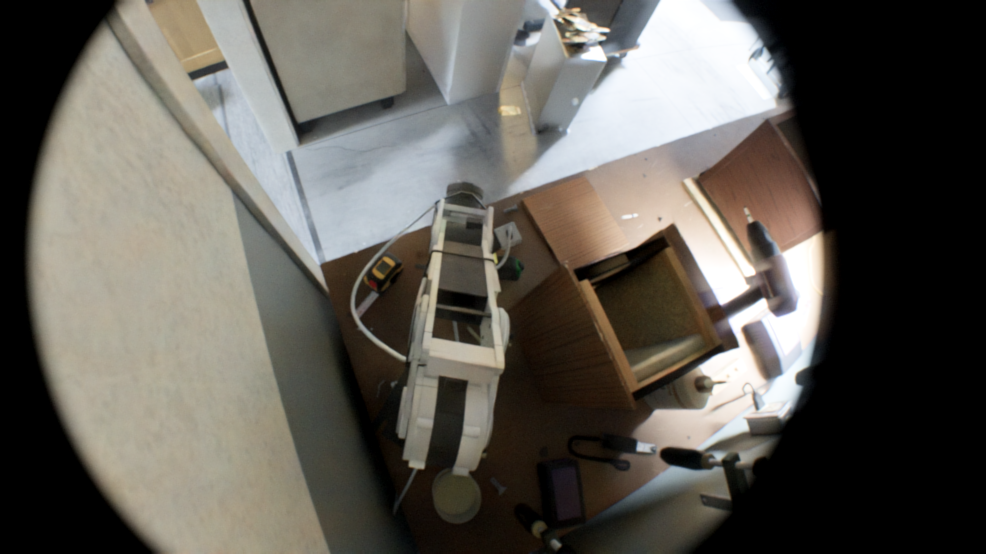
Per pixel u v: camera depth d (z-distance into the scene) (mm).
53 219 123
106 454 110
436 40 1927
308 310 620
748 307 607
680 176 888
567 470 586
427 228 801
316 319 664
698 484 566
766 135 636
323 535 287
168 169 257
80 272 133
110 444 115
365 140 1939
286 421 320
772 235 700
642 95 2176
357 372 681
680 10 2636
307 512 277
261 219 492
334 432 478
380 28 1540
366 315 723
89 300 134
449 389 288
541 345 611
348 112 2008
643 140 2030
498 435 649
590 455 638
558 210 813
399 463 625
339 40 1515
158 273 199
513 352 707
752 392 615
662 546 453
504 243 583
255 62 1361
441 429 275
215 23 1150
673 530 478
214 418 203
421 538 579
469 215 540
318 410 443
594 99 2132
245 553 169
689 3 2710
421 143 1945
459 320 355
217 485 176
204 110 352
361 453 601
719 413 668
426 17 1941
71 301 122
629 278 601
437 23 1831
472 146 1951
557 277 487
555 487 575
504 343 295
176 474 148
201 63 1966
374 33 1552
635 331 622
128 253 175
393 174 1864
